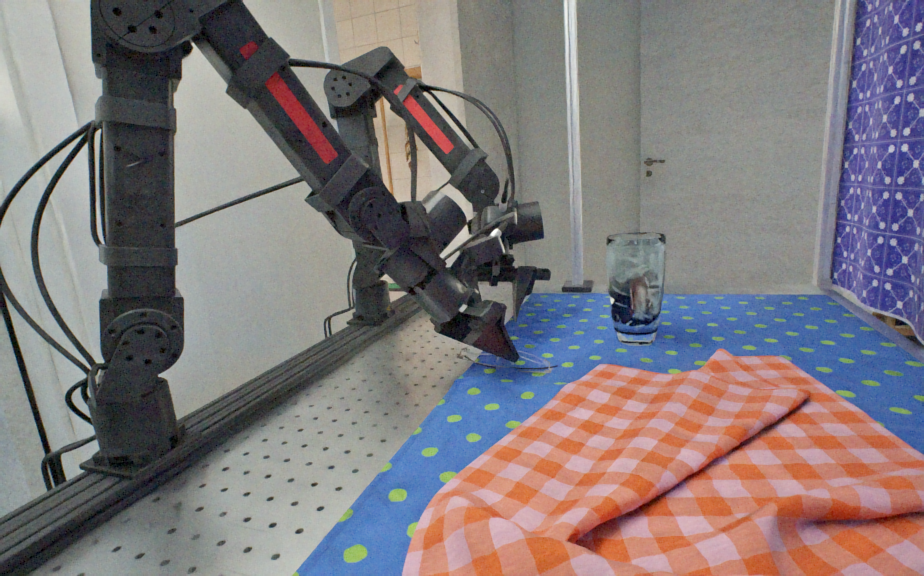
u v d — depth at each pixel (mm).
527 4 2768
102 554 347
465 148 731
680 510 340
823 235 856
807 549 296
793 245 2157
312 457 452
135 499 406
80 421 731
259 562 328
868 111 755
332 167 483
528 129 2930
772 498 344
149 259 403
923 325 593
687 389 491
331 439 481
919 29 621
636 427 441
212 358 895
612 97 2731
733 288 914
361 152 742
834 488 318
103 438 408
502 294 1014
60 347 400
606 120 2770
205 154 880
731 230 2345
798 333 658
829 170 831
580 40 2718
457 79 2003
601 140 2804
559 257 3050
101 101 375
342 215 494
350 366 675
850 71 802
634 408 487
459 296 573
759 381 519
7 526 356
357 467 429
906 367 533
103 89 375
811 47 1966
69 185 659
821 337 638
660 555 295
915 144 637
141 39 369
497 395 546
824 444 402
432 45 2065
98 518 378
